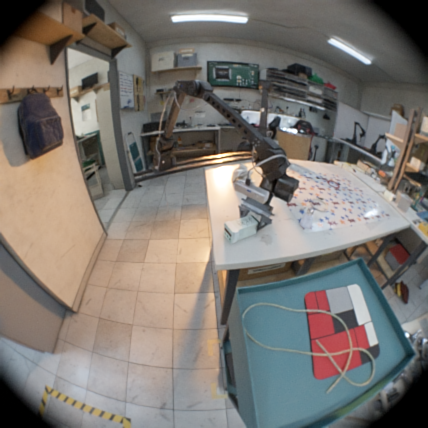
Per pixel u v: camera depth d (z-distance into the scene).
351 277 0.367
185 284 1.235
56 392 0.301
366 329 0.217
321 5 0.585
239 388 0.258
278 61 2.403
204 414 0.422
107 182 2.838
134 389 0.510
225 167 1.005
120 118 1.850
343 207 0.656
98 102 1.685
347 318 0.264
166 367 0.681
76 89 2.145
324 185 0.846
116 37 0.858
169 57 2.188
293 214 0.618
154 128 2.767
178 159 3.623
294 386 0.169
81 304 0.949
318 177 0.915
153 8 0.941
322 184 0.855
